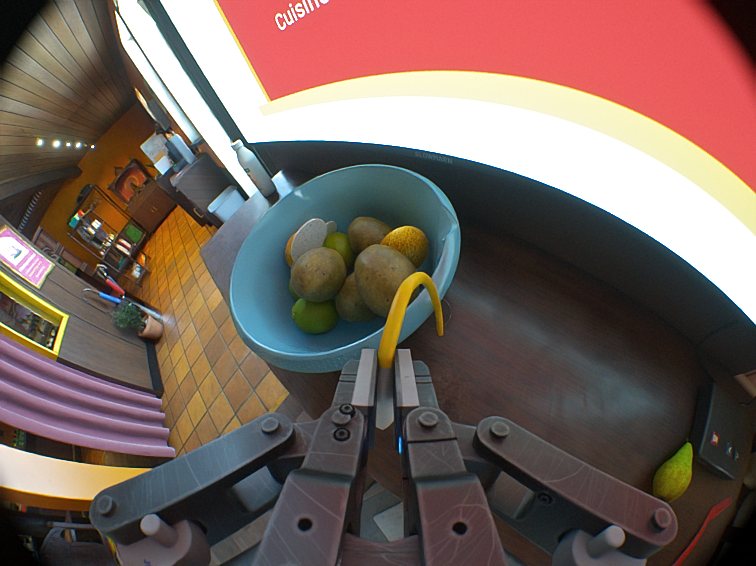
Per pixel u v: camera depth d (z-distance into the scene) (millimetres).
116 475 401
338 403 66
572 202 180
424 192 275
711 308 104
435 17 110
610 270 241
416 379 78
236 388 1107
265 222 333
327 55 202
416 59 161
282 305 349
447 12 101
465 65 141
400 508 453
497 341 276
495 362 264
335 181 349
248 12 157
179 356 1361
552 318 266
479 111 175
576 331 246
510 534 145
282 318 328
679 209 84
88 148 1483
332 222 369
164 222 3329
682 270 107
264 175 588
